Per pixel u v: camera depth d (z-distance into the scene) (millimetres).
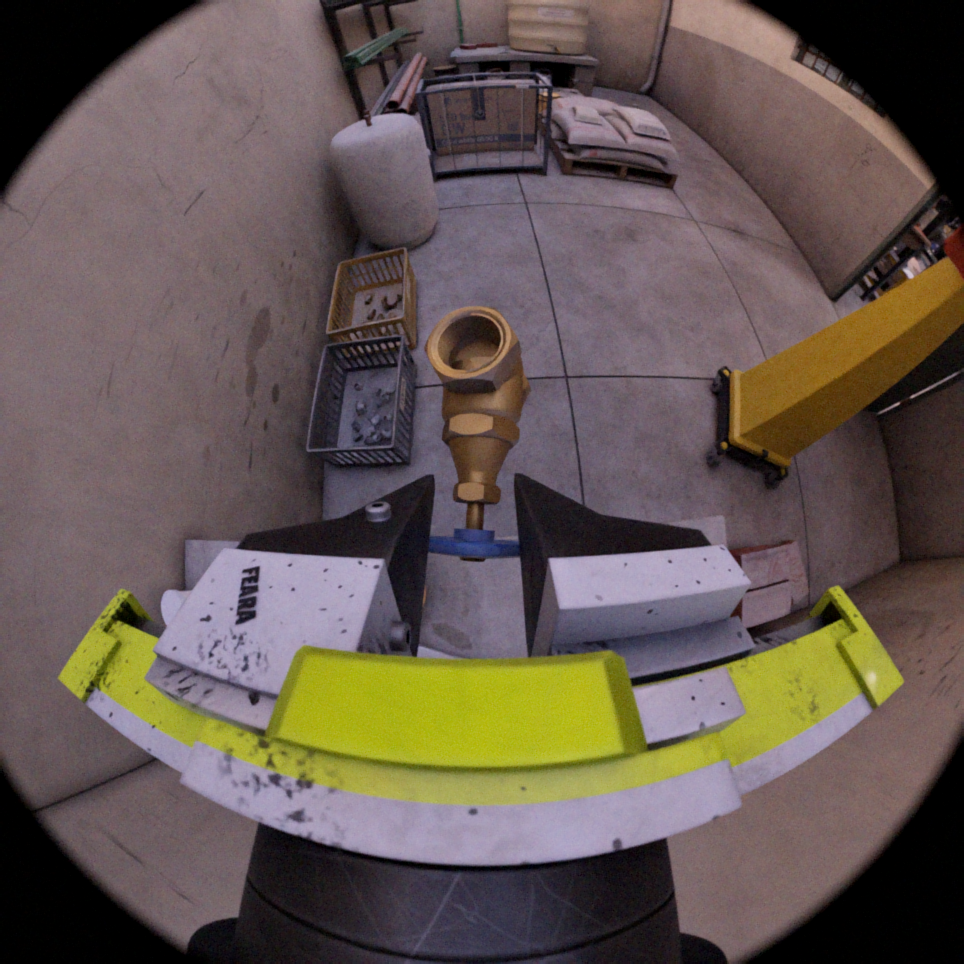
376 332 1243
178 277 440
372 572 53
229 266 592
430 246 1363
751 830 161
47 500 214
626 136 1173
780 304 1178
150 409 429
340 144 770
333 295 1101
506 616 441
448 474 1129
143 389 407
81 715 178
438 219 1409
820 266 1140
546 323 1220
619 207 1365
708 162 1503
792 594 854
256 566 53
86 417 286
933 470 602
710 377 1125
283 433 909
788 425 745
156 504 445
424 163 959
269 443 837
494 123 1250
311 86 634
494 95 1052
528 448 1125
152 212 312
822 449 1014
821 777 170
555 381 1166
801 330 1139
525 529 86
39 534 194
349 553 61
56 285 173
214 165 416
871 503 923
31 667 126
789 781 204
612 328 1196
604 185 1415
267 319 793
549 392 1159
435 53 1632
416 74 1307
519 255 1309
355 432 1184
